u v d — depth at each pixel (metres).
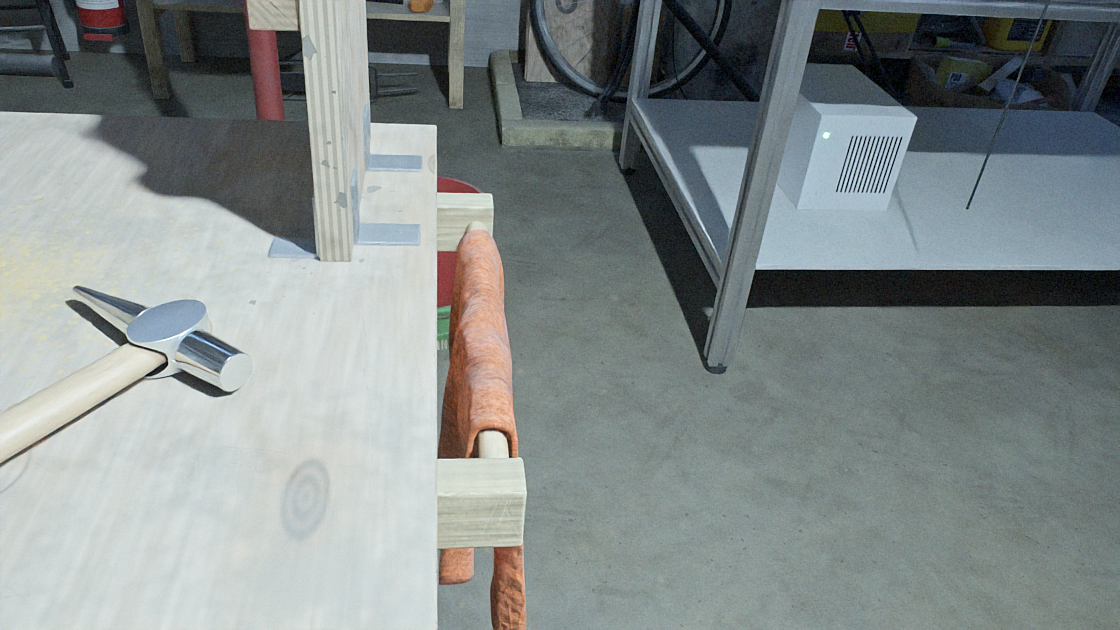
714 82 3.004
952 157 2.213
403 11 2.704
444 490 0.414
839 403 1.721
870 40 2.911
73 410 0.373
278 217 0.549
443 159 2.531
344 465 0.374
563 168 2.541
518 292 1.970
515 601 0.550
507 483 0.420
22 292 0.461
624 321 1.904
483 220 0.663
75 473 0.359
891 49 2.932
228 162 0.609
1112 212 2.006
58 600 0.308
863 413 1.700
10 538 0.329
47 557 0.323
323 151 0.471
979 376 1.832
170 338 0.402
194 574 0.322
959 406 1.742
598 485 1.485
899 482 1.546
